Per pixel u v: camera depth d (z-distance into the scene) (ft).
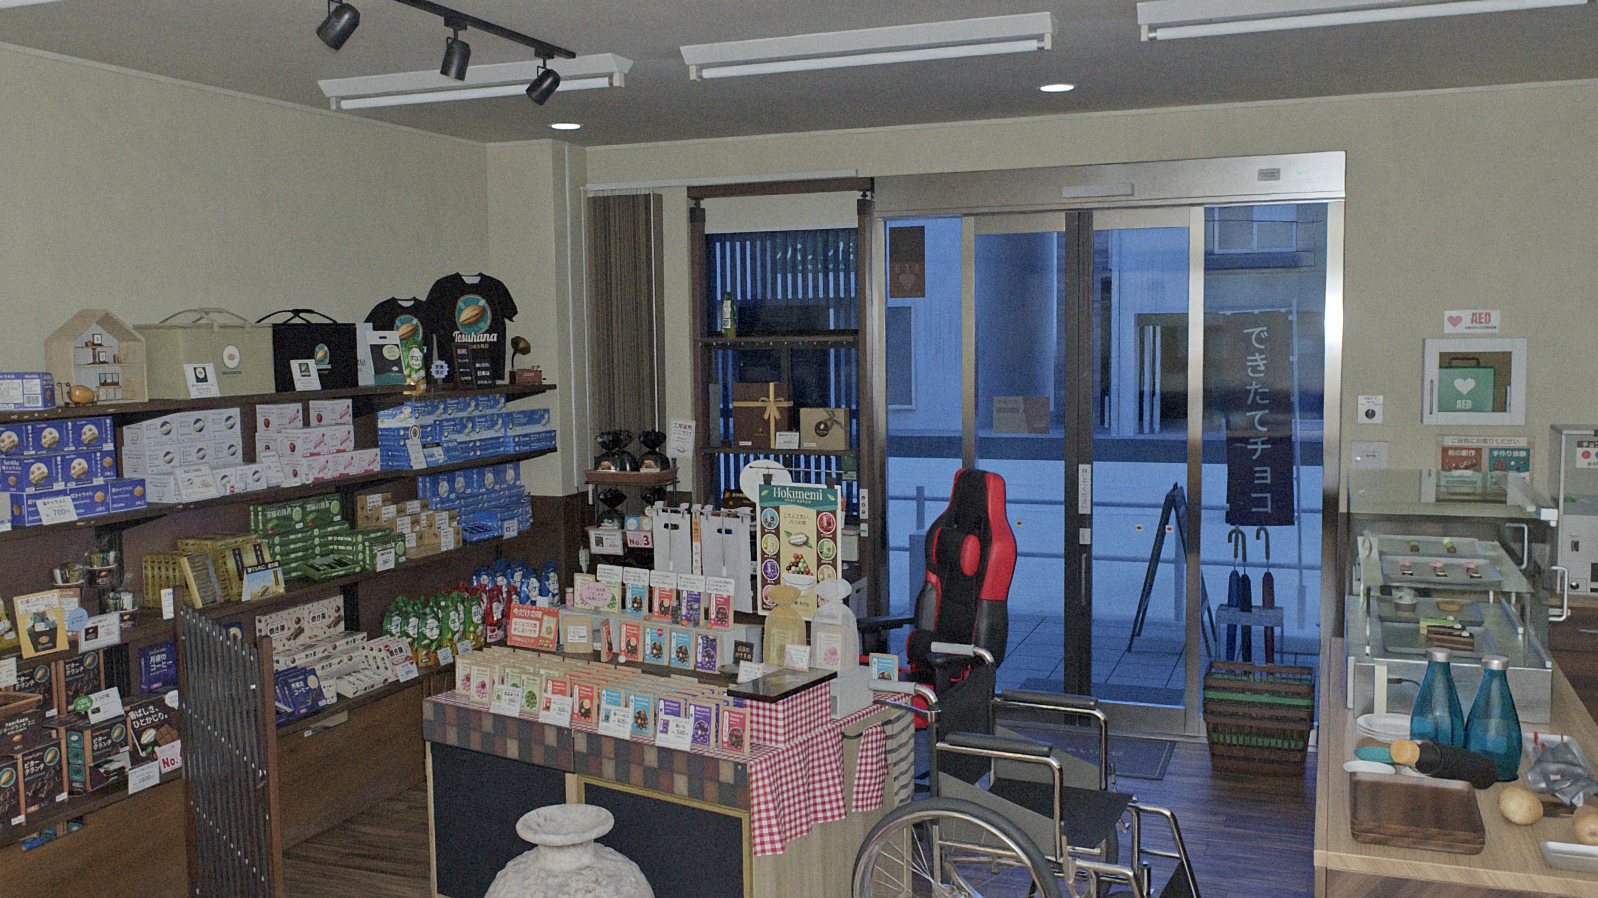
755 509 22.189
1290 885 14.900
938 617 17.924
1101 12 13.448
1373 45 15.246
